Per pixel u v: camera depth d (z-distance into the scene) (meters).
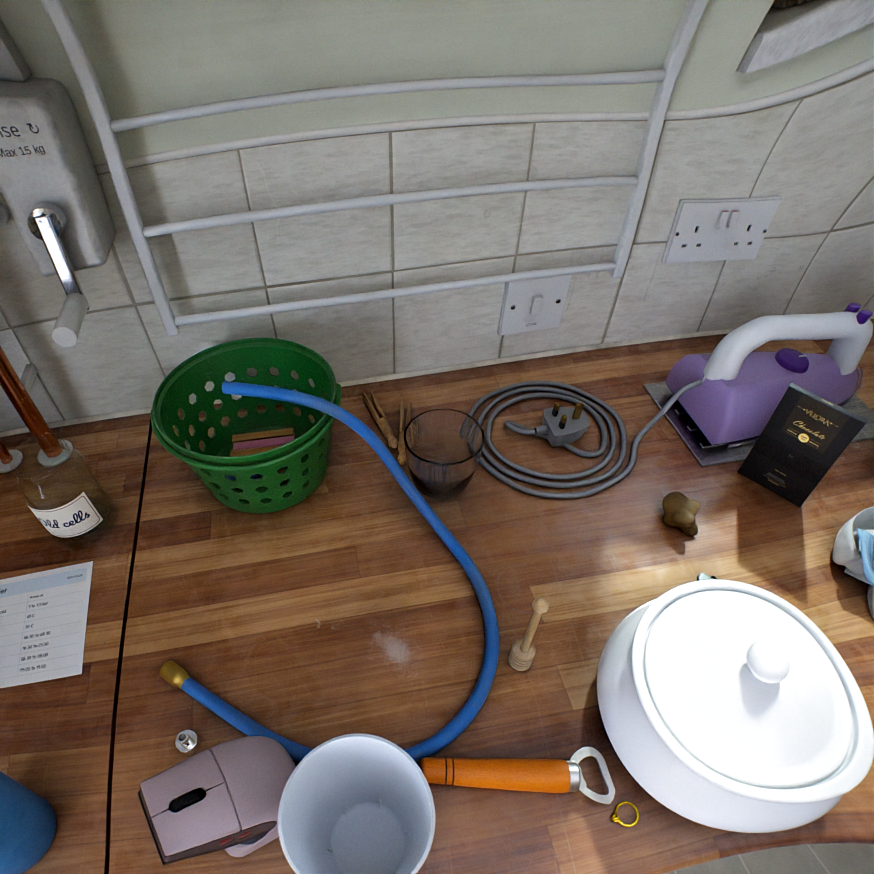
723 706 0.377
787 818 0.363
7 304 0.593
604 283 0.714
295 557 0.584
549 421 0.665
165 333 0.663
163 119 0.458
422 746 0.449
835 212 0.678
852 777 0.353
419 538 0.593
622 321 0.767
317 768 0.347
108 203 0.537
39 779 0.448
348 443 0.691
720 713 0.376
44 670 0.513
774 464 0.593
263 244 0.602
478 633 0.522
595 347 0.791
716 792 0.366
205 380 0.639
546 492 0.619
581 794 0.432
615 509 0.608
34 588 0.572
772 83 0.552
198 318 0.617
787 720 0.366
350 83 0.493
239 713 0.472
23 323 0.616
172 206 0.553
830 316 0.586
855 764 0.357
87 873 0.403
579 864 0.399
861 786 0.422
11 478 0.675
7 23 0.427
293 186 0.561
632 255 0.688
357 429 0.554
